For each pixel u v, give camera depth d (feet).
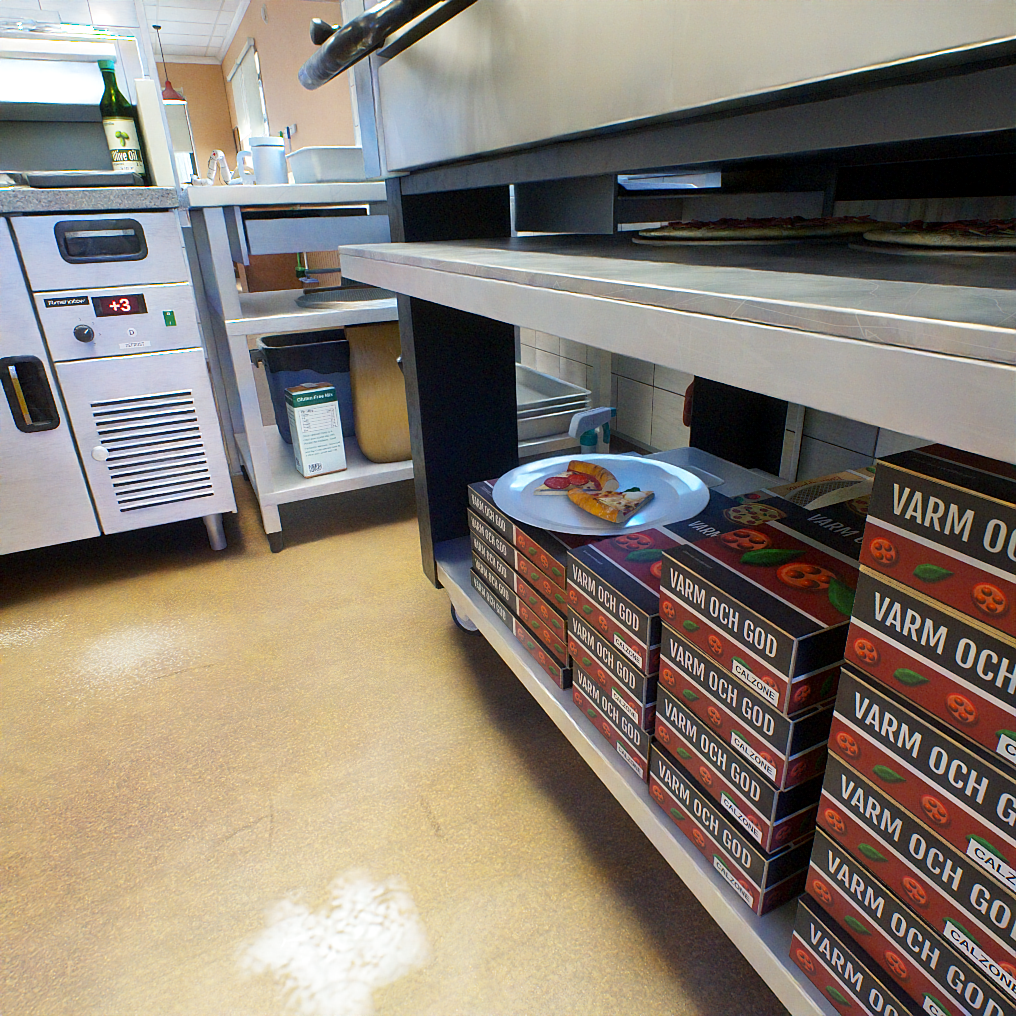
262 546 6.130
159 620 5.051
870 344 0.934
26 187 5.091
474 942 2.748
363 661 4.501
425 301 4.020
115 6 10.804
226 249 5.030
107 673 4.478
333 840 3.220
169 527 6.581
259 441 5.601
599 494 3.451
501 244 3.040
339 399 6.963
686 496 3.424
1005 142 2.679
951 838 1.430
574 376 8.587
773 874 2.060
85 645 4.784
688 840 2.389
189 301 5.041
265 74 22.398
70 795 3.530
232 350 5.280
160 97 11.432
